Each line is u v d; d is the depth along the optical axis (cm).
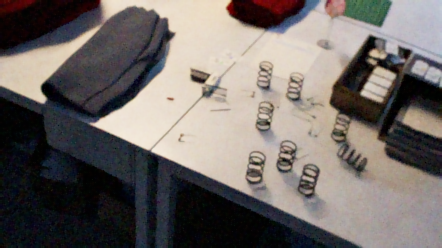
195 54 226.5
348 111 203.3
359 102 198.3
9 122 338.3
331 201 174.0
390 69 221.4
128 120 198.7
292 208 172.0
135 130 195.2
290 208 172.0
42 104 205.6
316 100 207.7
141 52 212.2
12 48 229.7
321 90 211.9
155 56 216.4
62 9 235.9
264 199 174.4
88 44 213.2
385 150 187.9
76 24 241.9
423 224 167.8
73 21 243.6
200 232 282.9
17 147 323.6
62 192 279.8
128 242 275.7
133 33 217.3
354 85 209.4
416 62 193.2
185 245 277.5
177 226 259.4
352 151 181.6
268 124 193.5
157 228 216.7
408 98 194.6
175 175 197.3
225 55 226.2
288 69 220.3
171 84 212.8
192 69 216.7
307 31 240.4
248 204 181.0
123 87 203.8
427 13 257.2
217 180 179.7
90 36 235.3
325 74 219.0
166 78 215.4
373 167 184.3
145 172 200.0
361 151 189.4
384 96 201.6
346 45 233.9
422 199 174.8
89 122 198.0
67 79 201.7
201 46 230.5
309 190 177.0
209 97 207.7
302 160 186.0
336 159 186.6
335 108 204.7
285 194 175.8
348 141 192.7
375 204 173.3
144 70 213.2
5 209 292.3
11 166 313.3
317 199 174.5
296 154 187.9
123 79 205.8
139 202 212.9
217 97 207.8
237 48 229.9
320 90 211.9
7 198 297.4
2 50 228.8
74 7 242.6
